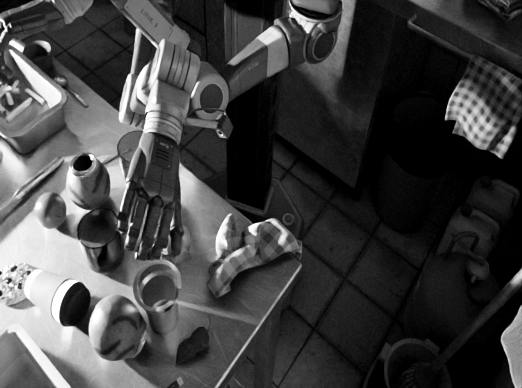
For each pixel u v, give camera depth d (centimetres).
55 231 93.1
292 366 176.1
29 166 101.9
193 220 97.0
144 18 89.9
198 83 99.1
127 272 89.1
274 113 160.7
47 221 89.6
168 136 71.1
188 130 242.2
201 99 100.4
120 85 257.9
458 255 161.9
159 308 75.3
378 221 217.7
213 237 95.0
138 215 65.9
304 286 195.6
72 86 117.3
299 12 105.4
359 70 178.2
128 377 78.1
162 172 68.4
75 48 273.2
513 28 147.2
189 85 74.5
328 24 105.0
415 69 216.4
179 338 82.5
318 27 106.4
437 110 201.5
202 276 89.8
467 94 147.2
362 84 180.5
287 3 185.3
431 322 156.0
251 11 130.9
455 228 191.9
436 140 207.1
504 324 178.2
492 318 151.3
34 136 102.8
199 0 220.5
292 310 189.1
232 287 88.9
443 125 201.8
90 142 107.1
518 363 76.1
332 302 192.4
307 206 219.7
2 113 108.8
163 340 82.1
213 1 212.7
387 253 208.0
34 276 81.6
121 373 78.4
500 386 138.8
